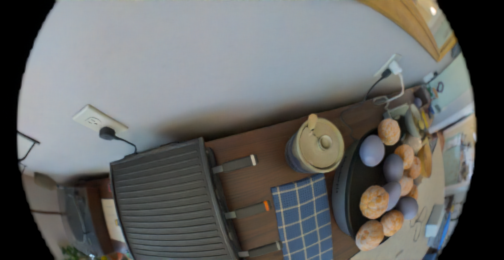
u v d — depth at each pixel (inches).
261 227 11.23
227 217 9.58
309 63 8.19
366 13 3.96
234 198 12.11
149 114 8.52
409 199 5.81
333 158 9.66
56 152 5.54
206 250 6.85
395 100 16.69
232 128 16.07
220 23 4.44
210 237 7.17
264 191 12.36
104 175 20.67
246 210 9.48
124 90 5.58
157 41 4.14
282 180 12.69
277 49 6.56
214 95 9.14
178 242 6.93
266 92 10.61
